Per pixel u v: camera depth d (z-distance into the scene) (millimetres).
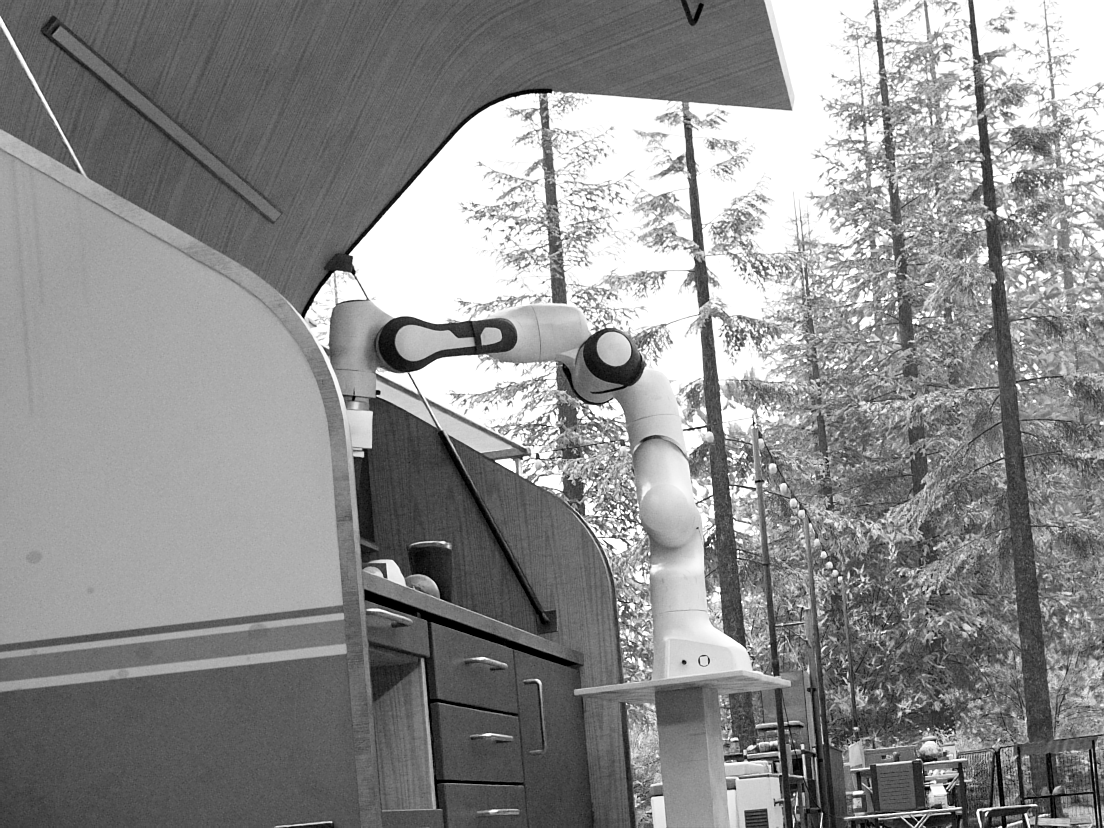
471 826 2546
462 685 2567
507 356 2874
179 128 2761
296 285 3407
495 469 3423
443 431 3416
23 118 2467
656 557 2996
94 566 1982
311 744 1929
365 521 3417
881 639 23710
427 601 2408
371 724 1923
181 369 1966
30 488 1998
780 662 23870
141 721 1967
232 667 1948
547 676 3104
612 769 3368
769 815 7278
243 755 1944
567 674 3265
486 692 2694
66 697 1985
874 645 24664
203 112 2797
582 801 3292
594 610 3380
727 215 20283
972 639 25548
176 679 1960
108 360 1983
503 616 3414
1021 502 19674
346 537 1924
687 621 2921
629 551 21427
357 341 2785
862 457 25324
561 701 3195
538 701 3021
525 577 3384
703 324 19804
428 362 2772
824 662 25349
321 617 1930
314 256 3391
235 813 1944
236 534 1950
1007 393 19745
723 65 3152
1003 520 21058
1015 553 19714
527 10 3044
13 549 2001
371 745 1917
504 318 2837
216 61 2727
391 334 2731
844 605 12230
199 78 2726
